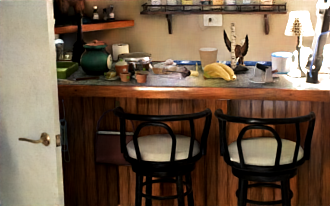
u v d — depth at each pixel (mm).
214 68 4116
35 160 3767
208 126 3977
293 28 4134
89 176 4450
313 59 4022
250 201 3836
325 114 4107
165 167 3827
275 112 4159
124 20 5638
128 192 4428
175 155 3836
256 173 3800
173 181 4161
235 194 3945
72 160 4449
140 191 3958
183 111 4256
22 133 3790
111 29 5715
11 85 3774
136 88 4073
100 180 4443
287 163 3740
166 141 3991
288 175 3796
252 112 4182
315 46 4016
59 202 3723
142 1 5624
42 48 3586
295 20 4131
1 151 3920
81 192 4482
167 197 3917
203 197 4343
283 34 5478
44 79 3617
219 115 3769
